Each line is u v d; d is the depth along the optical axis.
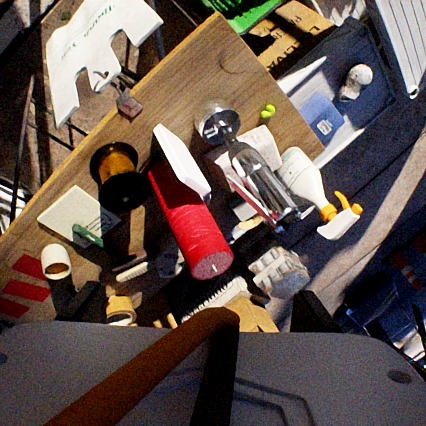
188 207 0.659
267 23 1.346
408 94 1.207
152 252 0.887
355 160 2.309
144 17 0.656
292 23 1.272
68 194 0.707
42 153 1.468
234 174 0.776
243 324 2.112
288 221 0.540
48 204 0.713
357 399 0.063
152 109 0.661
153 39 1.323
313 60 1.073
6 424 0.051
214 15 0.585
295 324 0.152
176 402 0.063
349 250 3.171
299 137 0.851
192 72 0.639
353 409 0.060
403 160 2.542
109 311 0.964
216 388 0.061
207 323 0.077
